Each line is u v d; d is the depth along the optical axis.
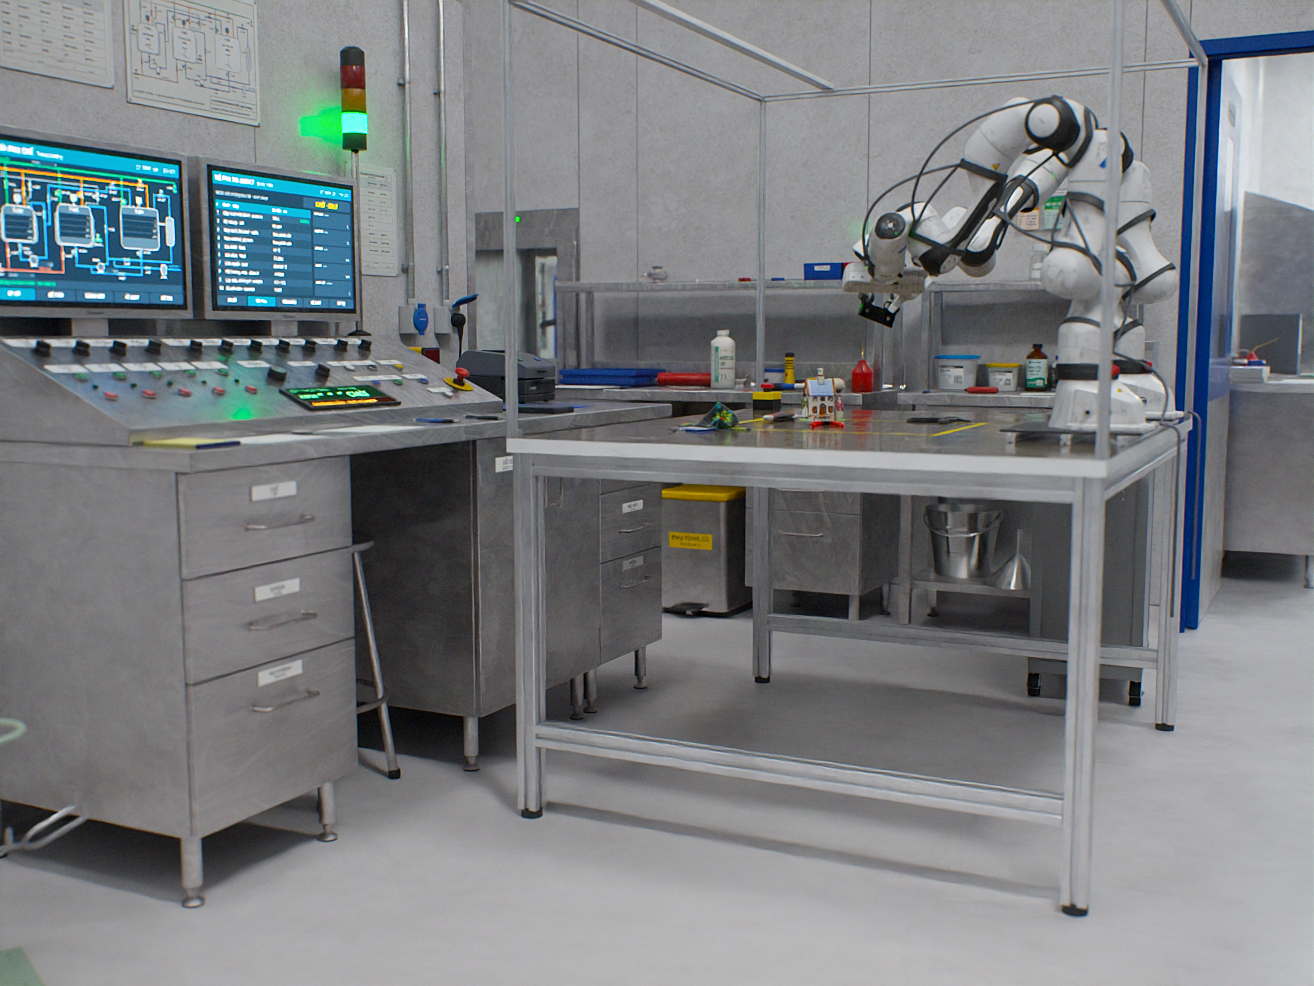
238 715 2.737
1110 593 4.165
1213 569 5.740
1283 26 4.831
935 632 4.190
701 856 2.983
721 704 4.213
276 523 2.754
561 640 3.845
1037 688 4.253
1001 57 5.270
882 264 3.267
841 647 4.981
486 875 2.880
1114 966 2.461
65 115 3.130
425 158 4.323
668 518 5.517
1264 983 2.395
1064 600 4.216
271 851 3.016
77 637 2.750
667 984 2.395
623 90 5.999
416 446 3.165
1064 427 3.013
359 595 3.433
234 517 2.700
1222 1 4.909
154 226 3.231
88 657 2.742
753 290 5.734
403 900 2.753
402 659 3.602
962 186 5.386
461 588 3.494
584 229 6.155
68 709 2.783
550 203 6.219
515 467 3.133
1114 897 2.763
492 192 6.350
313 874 2.887
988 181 3.108
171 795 2.677
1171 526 3.867
